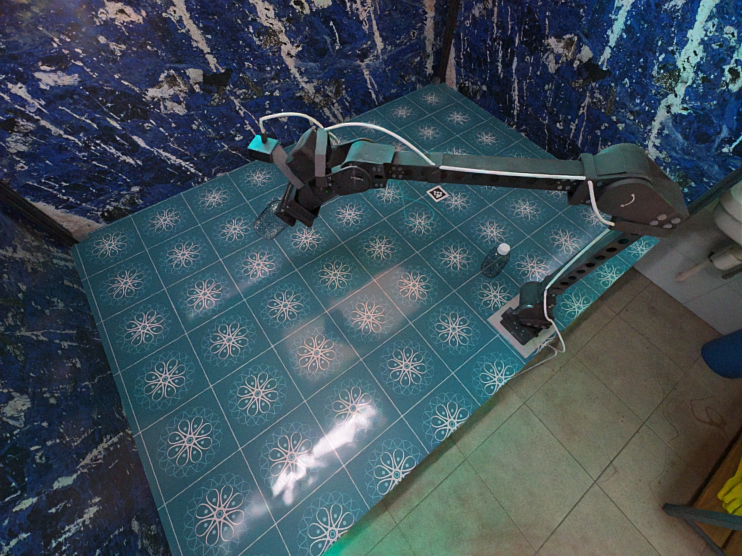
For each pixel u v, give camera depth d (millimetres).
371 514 1326
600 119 1098
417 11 1228
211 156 1137
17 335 627
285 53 1042
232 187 1181
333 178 532
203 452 751
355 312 938
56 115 812
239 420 787
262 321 918
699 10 798
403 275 1005
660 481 1405
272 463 743
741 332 1524
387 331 910
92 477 591
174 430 773
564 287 692
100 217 1054
